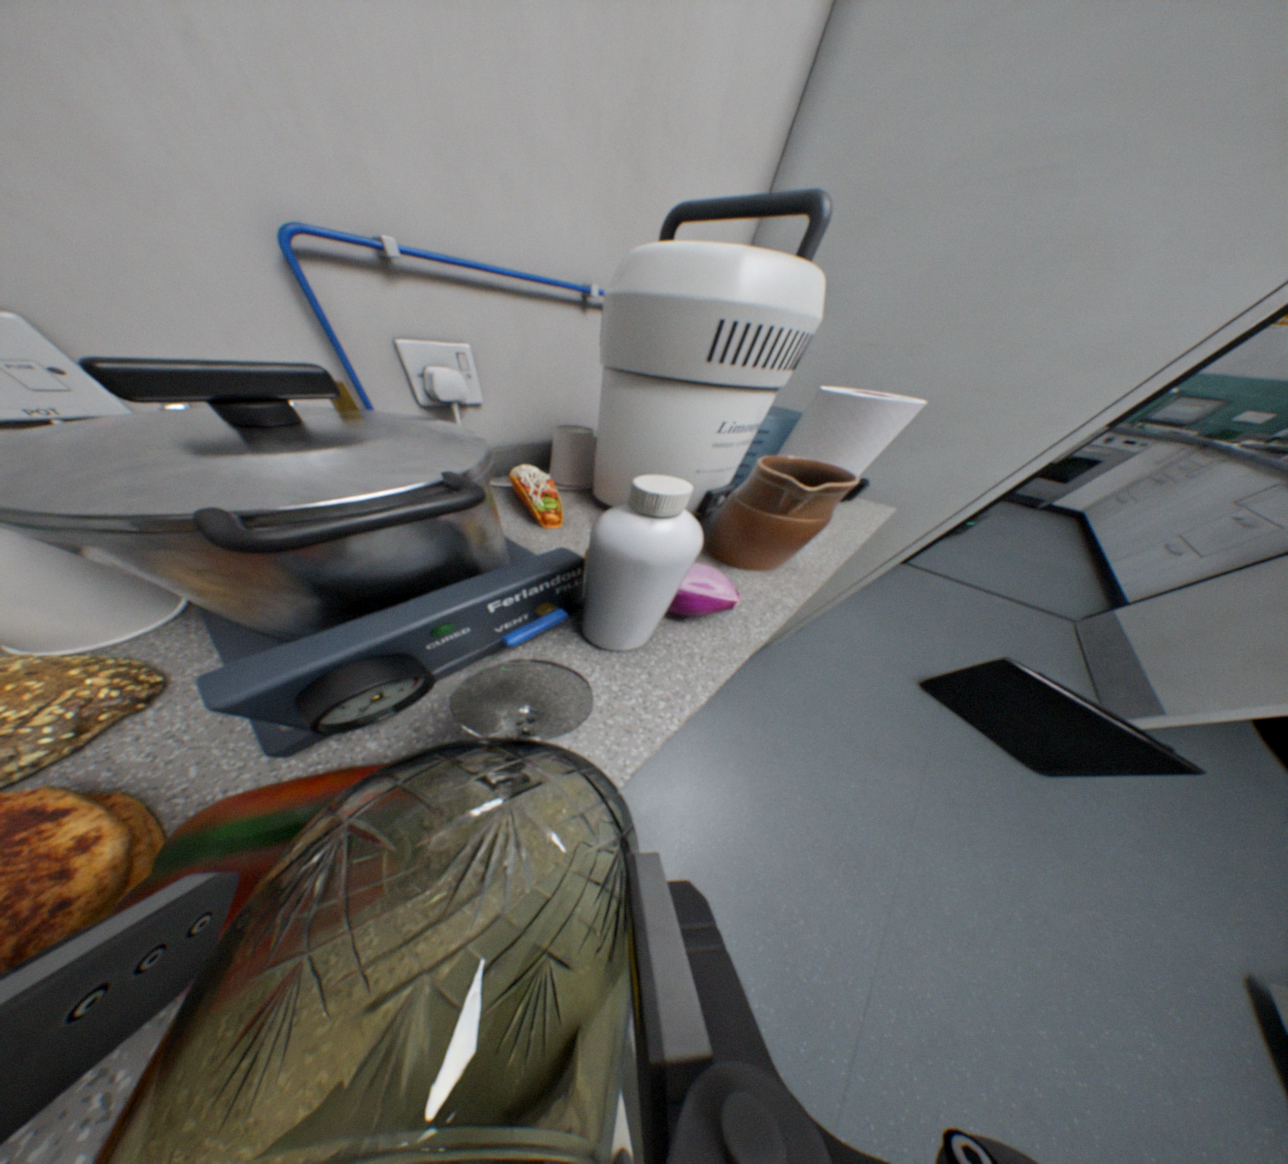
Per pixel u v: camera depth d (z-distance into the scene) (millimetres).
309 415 193
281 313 292
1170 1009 629
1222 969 681
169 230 233
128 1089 107
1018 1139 506
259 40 208
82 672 195
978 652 1395
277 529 114
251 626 208
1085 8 313
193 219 236
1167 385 1085
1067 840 847
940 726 1085
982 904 728
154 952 51
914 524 671
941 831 836
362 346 341
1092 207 368
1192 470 2221
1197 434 2613
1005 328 454
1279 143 300
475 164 301
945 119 388
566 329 463
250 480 134
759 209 254
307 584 170
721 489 435
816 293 267
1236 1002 645
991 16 340
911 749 1009
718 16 333
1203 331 374
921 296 482
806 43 399
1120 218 363
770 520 323
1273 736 1186
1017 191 389
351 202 273
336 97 237
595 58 301
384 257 306
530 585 223
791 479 288
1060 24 323
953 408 533
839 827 821
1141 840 864
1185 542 1743
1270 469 1729
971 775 961
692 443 355
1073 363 439
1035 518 2869
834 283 528
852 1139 493
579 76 303
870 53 391
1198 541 1684
